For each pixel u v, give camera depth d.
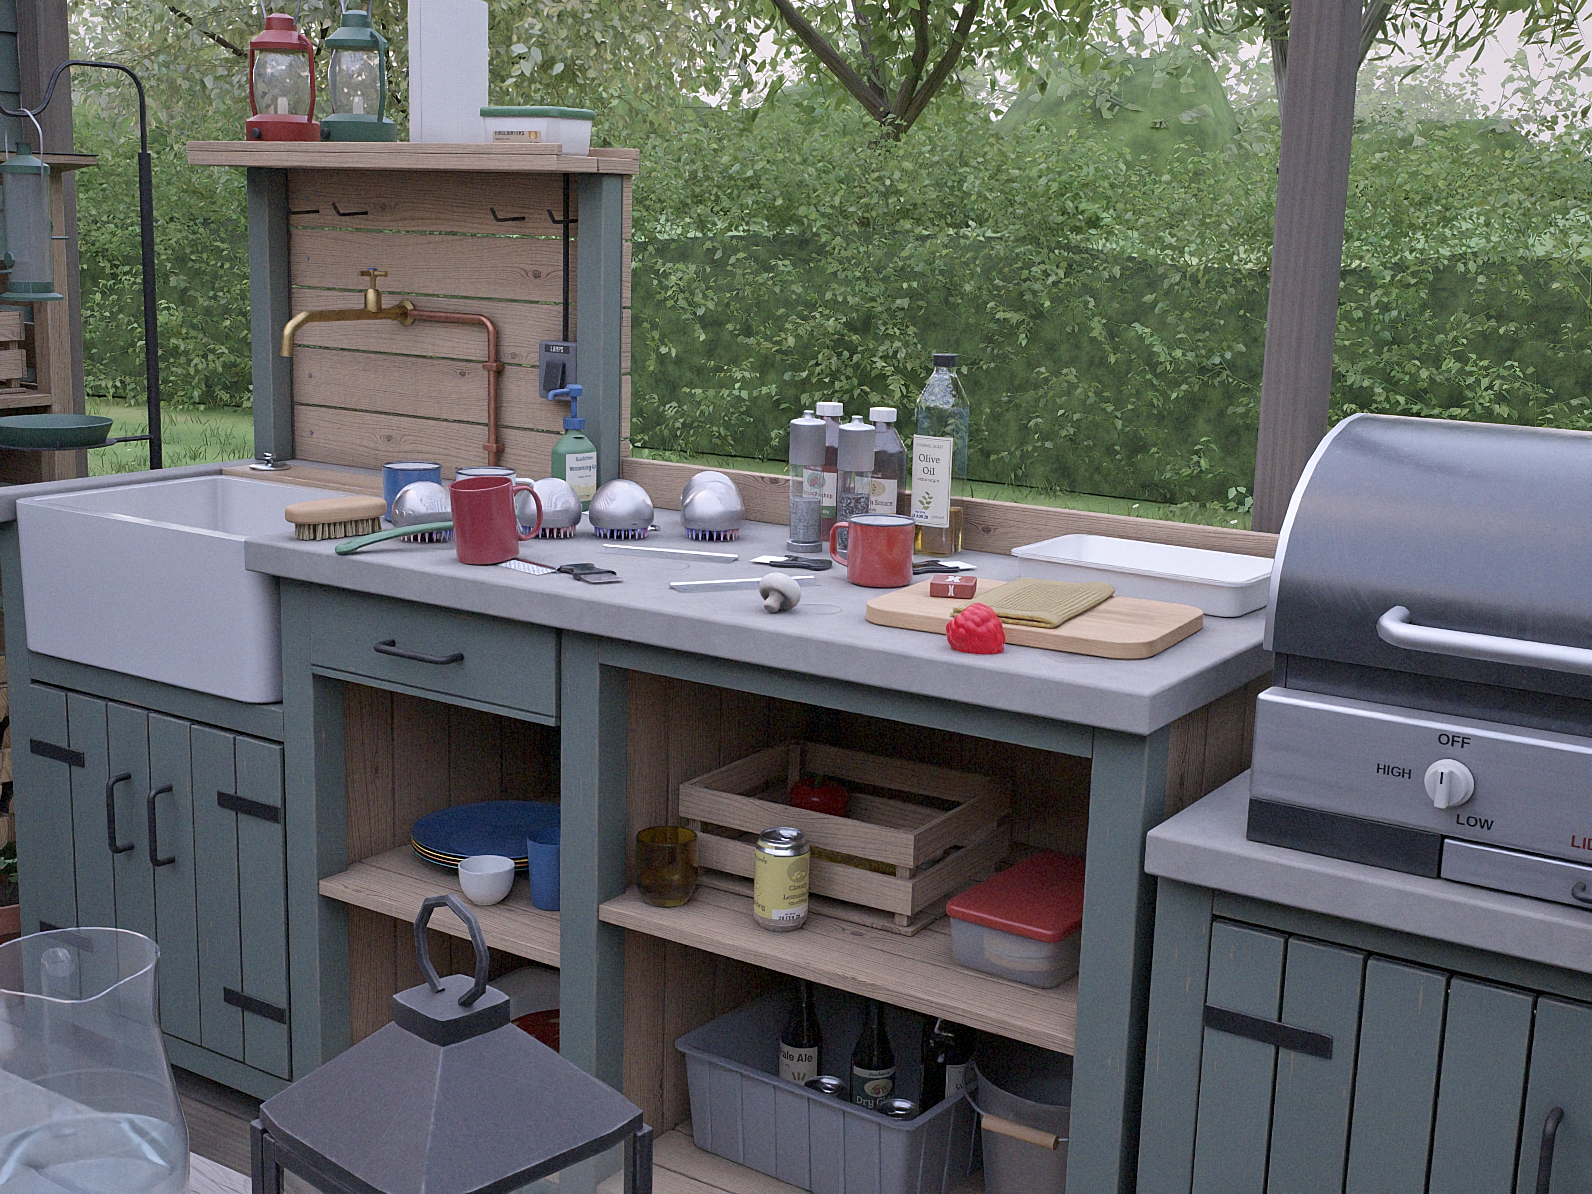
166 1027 2.888
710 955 2.638
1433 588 1.769
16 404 3.493
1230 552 2.427
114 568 2.774
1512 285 10.547
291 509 2.550
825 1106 2.392
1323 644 1.827
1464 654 1.692
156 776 2.809
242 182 14.727
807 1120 2.412
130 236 15.743
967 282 12.027
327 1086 0.848
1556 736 1.711
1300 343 2.405
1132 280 11.510
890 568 2.343
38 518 2.856
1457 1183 1.805
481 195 3.029
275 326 3.281
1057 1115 2.226
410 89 2.914
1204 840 1.868
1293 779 1.829
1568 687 1.708
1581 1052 1.722
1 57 3.912
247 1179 1.211
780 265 12.198
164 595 2.721
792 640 2.094
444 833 2.784
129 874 2.881
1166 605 2.195
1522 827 1.716
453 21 2.864
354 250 3.204
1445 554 1.772
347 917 2.714
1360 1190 1.860
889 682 2.032
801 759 2.646
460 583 2.359
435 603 2.389
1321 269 2.377
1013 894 2.235
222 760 2.718
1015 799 2.657
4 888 3.294
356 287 3.214
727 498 2.640
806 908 2.311
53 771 2.947
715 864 2.429
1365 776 1.790
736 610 2.197
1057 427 11.780
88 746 2.890
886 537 2.333
